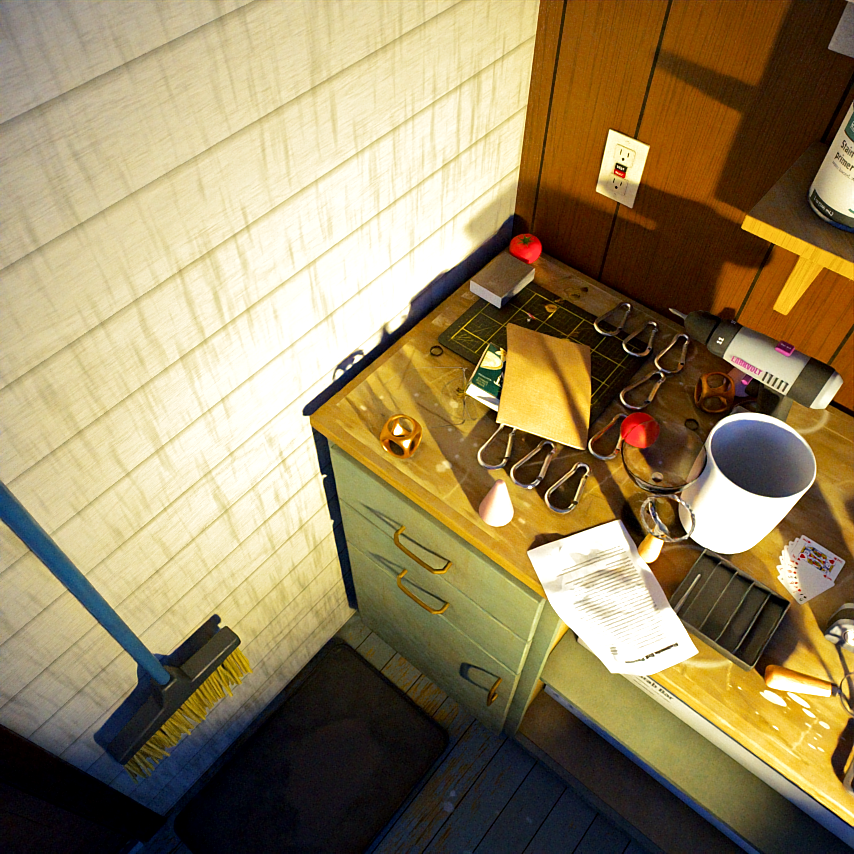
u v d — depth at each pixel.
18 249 0.668
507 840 1.631
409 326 1.325
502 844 1.627
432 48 0.967
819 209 0.872
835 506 1.088
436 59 0.985
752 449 1.022
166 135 0.725
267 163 0.848
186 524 1.110
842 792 0.867
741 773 1.252
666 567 1.030
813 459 0.931
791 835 1.199
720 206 1.119
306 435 1.247
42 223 0.673
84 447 0.863
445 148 1.113
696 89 1.030
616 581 1.015
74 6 0.595
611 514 1.077
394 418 1.114
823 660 0.956
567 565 1.029
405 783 1.692
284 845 1.619
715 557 1.027
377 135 0.974
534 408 1.138
